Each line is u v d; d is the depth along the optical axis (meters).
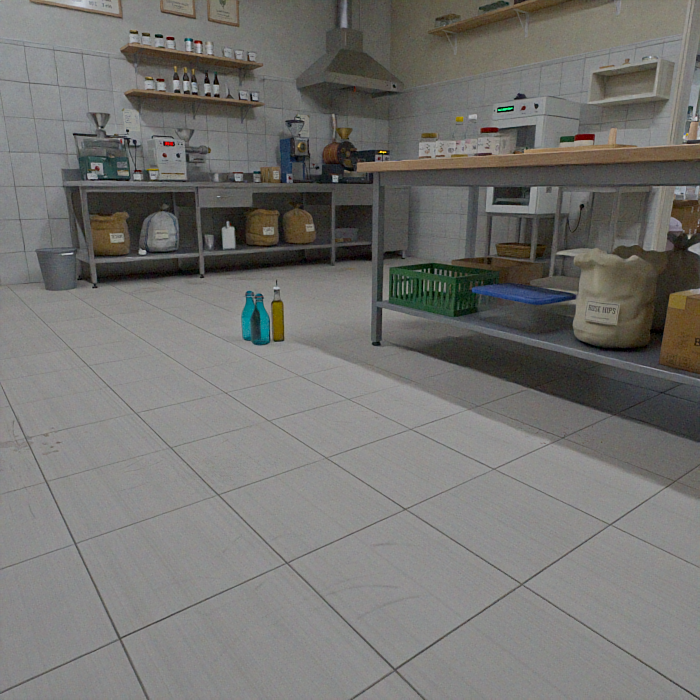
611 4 4.234
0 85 4.121
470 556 1.165
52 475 1.488
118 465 1.543
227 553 1.171
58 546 1.192
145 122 4.785
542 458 1.594
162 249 4.645
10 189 4.302
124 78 4.611
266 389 2.135
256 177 5.246
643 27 4.084
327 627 0.974
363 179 5.606
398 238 6.054
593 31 4.374
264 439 1.707
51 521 1.282
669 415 1.903
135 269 5.009
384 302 2.645
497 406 1.976
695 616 1.003
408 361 2.493
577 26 4.467
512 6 4.652
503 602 1.036
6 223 4.335
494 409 1.949
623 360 1.753
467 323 2.237
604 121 4.421
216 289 4.275
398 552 1.177
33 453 1.615
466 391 2.123
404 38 5.955
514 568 1.129
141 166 4.845
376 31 5.990
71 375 2.287
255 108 5.357
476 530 1.254
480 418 1.872
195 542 1.207
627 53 4.202
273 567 1.128
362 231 5.960
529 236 5.138
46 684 0.860
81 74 4.419
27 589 1.064
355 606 1.024
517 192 4.929
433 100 5.779
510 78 5.024
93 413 1.901
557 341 1.971
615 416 1.893
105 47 4.478
